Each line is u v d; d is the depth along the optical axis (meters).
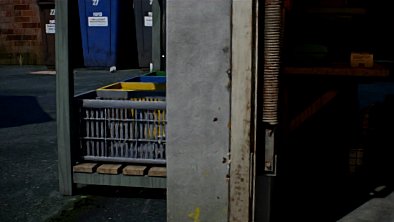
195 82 1.373
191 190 1.412
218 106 1.372
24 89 5.115
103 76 6.374
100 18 7.082
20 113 3.742
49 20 7.353
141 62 7.122
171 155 1.408
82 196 1.953
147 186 1.905
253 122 1.378
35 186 2.059
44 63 7.497
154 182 1.899
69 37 1.883
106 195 1.987
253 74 1.363
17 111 3.827
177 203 1.422
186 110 1.386
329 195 1.974
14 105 4.108
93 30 7.132
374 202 1.890
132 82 2.539
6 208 1.805
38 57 8.119
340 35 2.177
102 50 7.163
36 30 8.069
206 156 1.394
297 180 2.141
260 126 1.444
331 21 2.170
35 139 2.903
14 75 6.513
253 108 1.374
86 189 2.035
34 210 1.793
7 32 8.188
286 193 2.001
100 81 5.826
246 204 1.390
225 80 1.361
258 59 1.354
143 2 6.963
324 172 2.285
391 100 2.660
